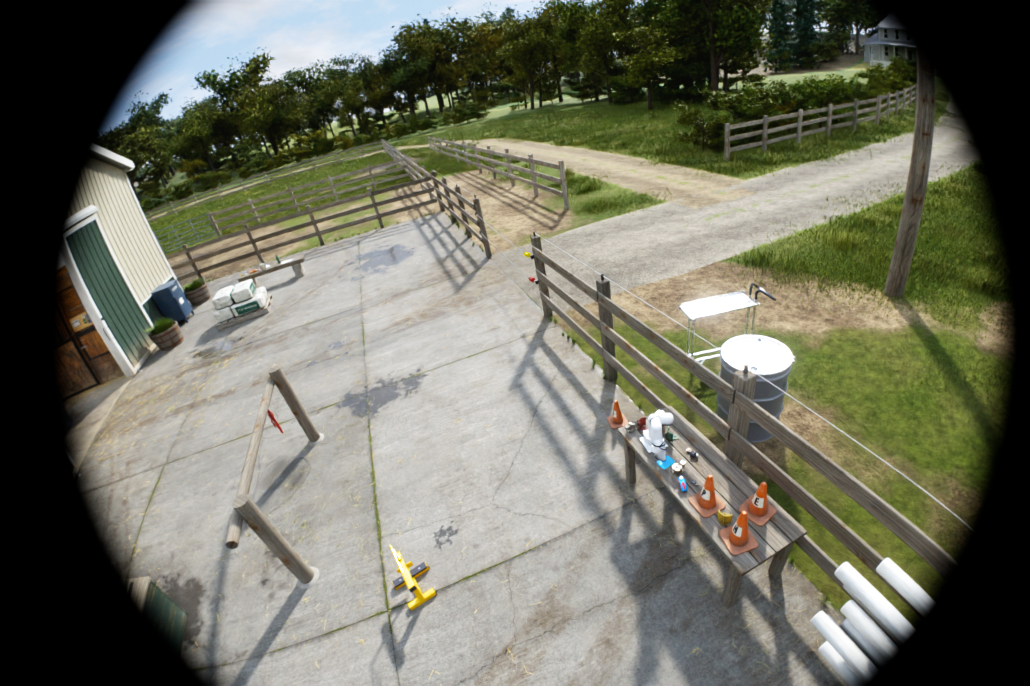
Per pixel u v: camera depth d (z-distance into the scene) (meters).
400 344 6.874
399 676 2.720
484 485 4.128
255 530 3.006
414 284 9.062
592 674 2.579
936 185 9.228
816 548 2.551
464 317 7.320
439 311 7.696
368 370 6.345
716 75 29.094
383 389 5.845
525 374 5.589
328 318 8.300
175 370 7.550
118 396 7.061
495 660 2.749
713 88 29.519
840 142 14.604
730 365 3.731
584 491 3.876
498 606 3.088
